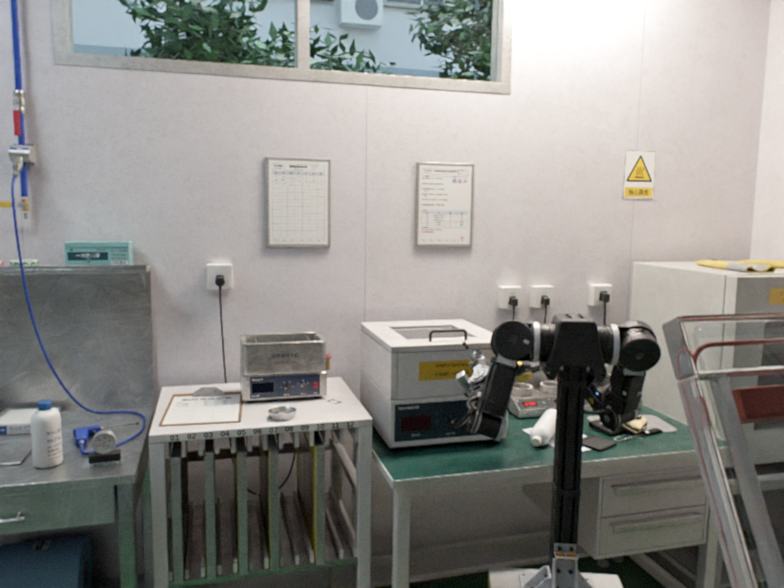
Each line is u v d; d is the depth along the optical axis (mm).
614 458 1973
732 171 2794
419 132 2405
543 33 2487
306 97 2281
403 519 1830
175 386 2229
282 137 2276
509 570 1849
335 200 2353
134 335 2208
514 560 2741
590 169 2611
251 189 2269
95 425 1990
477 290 2545
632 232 2699
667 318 2450
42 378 2148
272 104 2253
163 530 1794
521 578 1792
